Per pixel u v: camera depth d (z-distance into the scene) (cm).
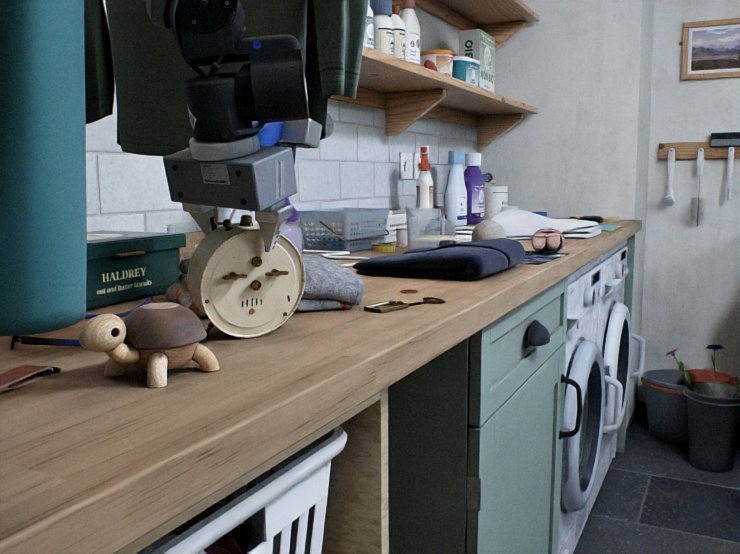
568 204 271.2
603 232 200.3
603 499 232.2
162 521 39.3
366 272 114.8
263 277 69.1
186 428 44.5
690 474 250.3
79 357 62.7
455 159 229.3
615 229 211.5
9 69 27.1
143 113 94.9
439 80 177.7
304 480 66.2
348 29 80.5
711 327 294.3
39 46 27.5
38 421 45.9
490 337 100.7
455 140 261.2
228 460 44.5
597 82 260.4
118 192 118.1
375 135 202.4
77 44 30.7
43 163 29.3
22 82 27.4
